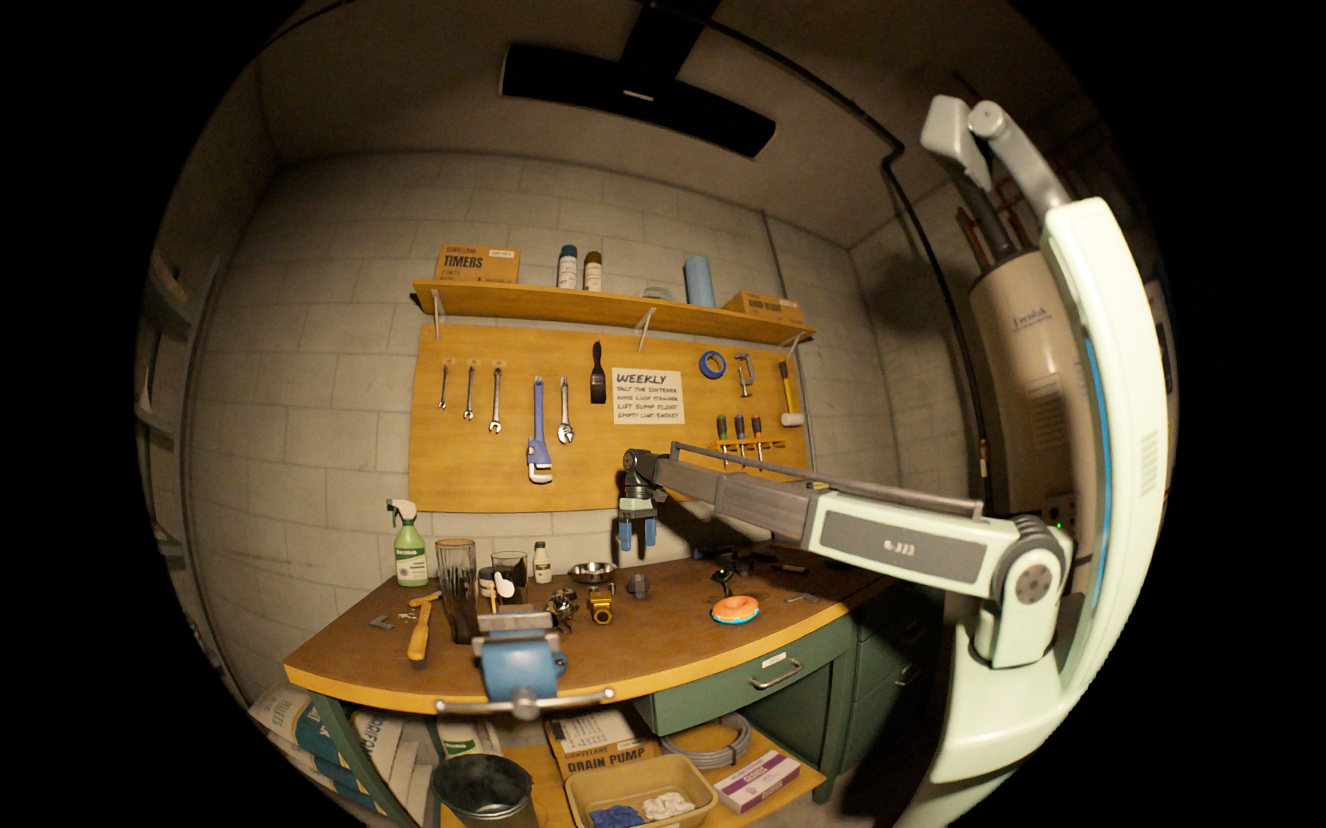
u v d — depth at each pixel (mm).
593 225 1435
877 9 583
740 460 652
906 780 396
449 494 947
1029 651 159
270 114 501
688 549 1226
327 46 413
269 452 696
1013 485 876
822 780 491
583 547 1087
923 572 339
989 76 627
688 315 1292
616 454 1199
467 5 578
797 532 509
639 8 740
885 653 647
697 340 1483
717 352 1417
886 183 1571
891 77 894
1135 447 80
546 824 377
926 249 1150
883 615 671
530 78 926
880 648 644
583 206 1443
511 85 937
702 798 481
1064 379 643
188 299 407
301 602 610
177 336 362
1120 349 103
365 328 958
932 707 720
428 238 1125
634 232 1511
